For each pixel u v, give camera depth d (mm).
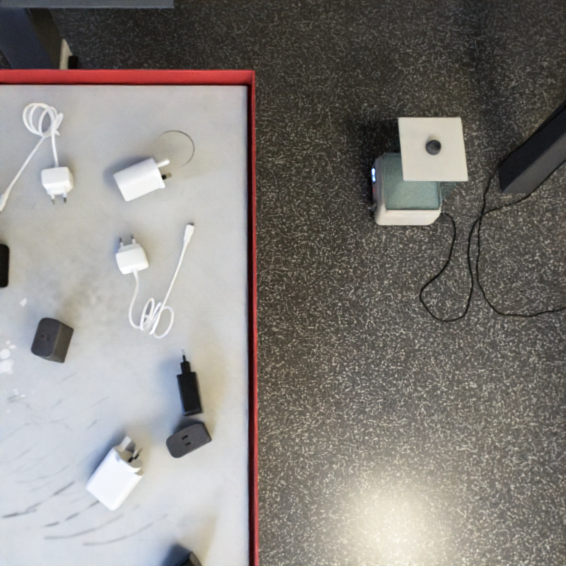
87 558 722
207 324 804
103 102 896
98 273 822
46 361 788
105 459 720
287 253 1763
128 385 780
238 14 1995
